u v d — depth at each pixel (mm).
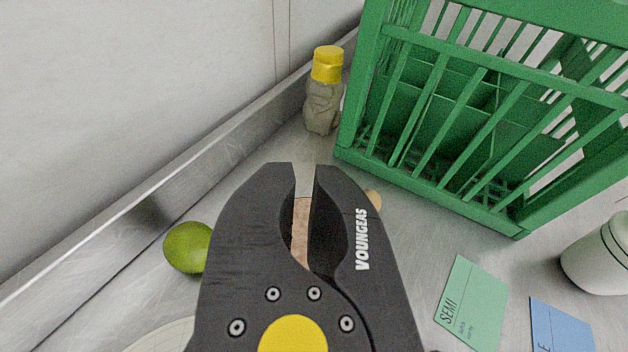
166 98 296
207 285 75
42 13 181
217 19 308
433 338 297
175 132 330
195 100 335
